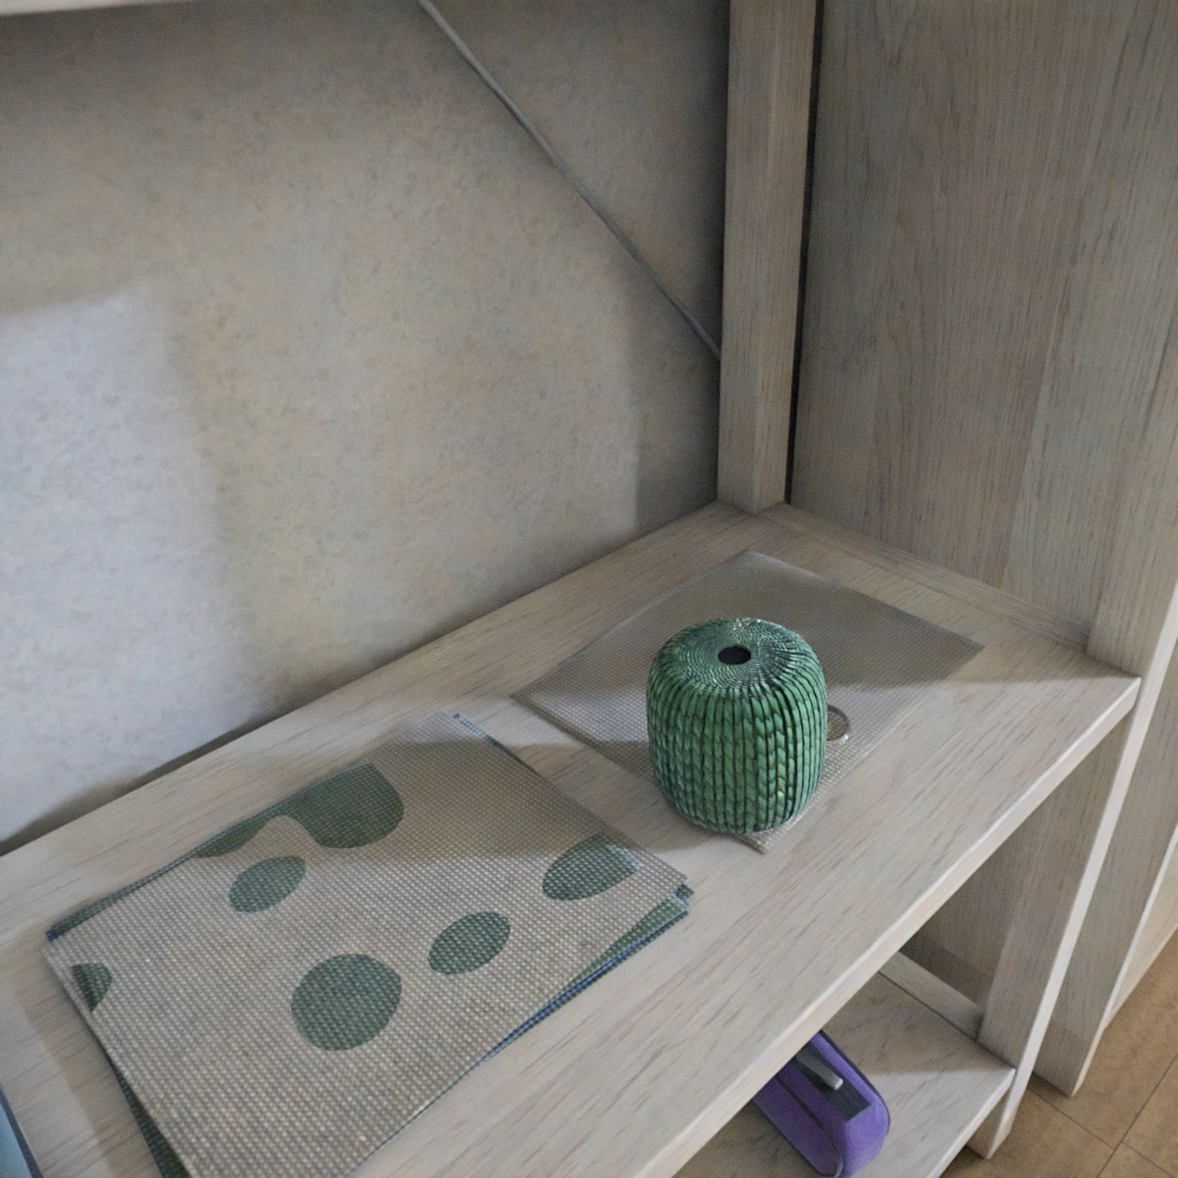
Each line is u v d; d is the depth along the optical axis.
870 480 0.714
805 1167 0.644
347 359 0.485
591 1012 0.364
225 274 0.430
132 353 0.416
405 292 0.493
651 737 0.427
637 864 0.415
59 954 0.386
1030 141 0.544
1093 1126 0.776
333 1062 0.344
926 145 0.588
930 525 0.691
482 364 0.541
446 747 0.482
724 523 0.669
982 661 0.531
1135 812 0.656
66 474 0.415
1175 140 0.492
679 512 0.705
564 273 0.556
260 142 0.419
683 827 0.439
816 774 0.423
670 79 0.555
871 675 0.523
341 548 0.524
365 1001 0.364
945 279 0.613
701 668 0.412
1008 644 0.543
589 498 0.638
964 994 0.845
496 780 0.461
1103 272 0.542
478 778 0.463
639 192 0.571
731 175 0.586
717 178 0.609
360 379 0.494
